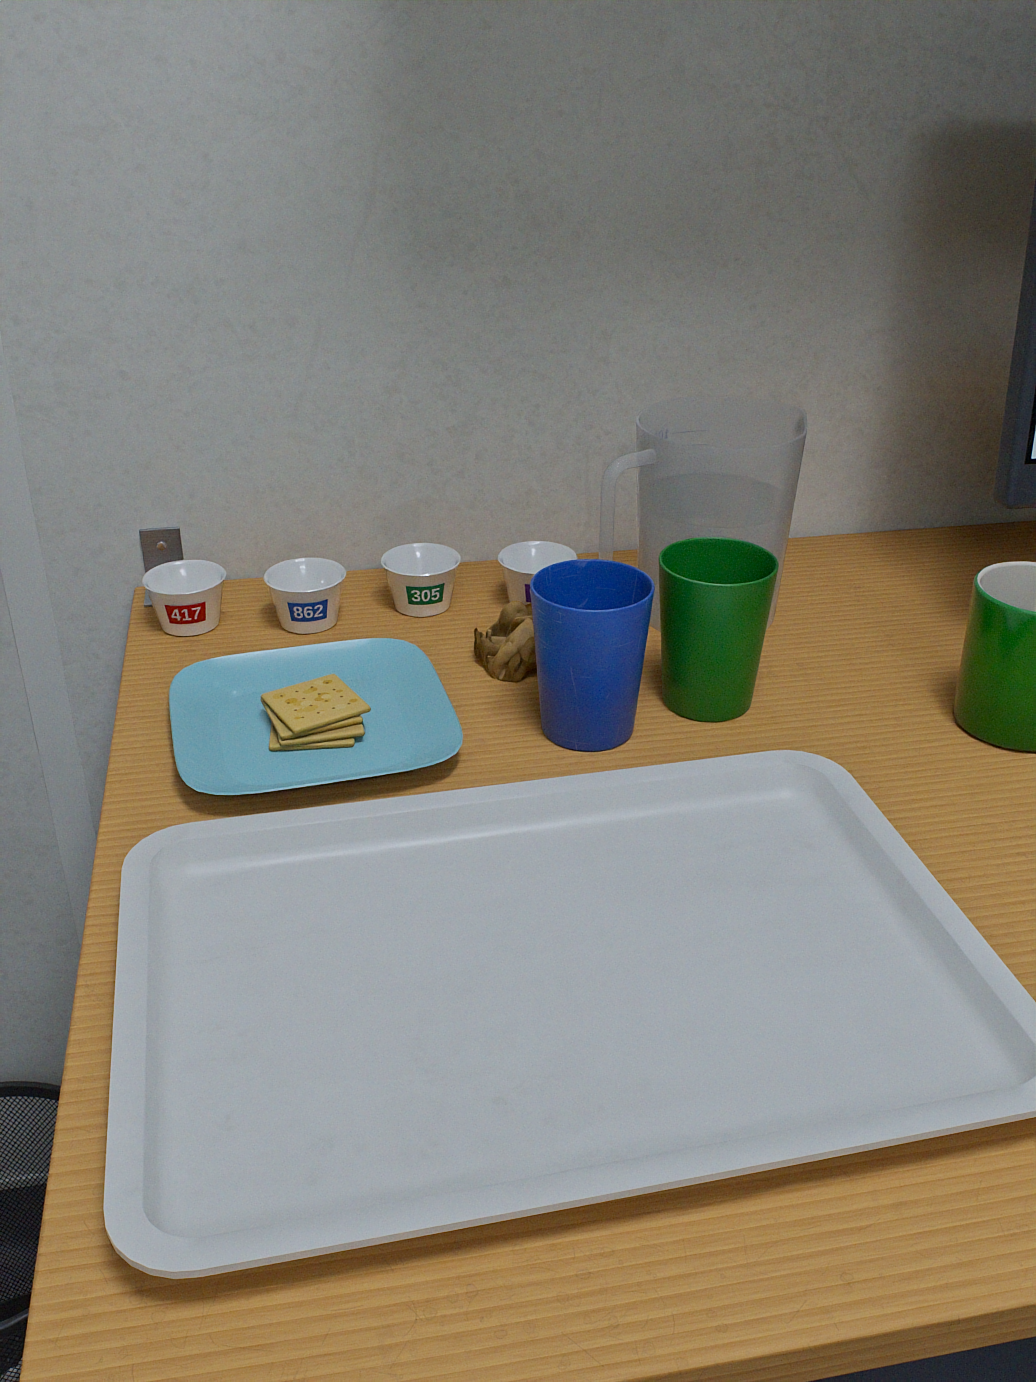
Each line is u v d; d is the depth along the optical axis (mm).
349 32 854
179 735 784
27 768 1071
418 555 985
